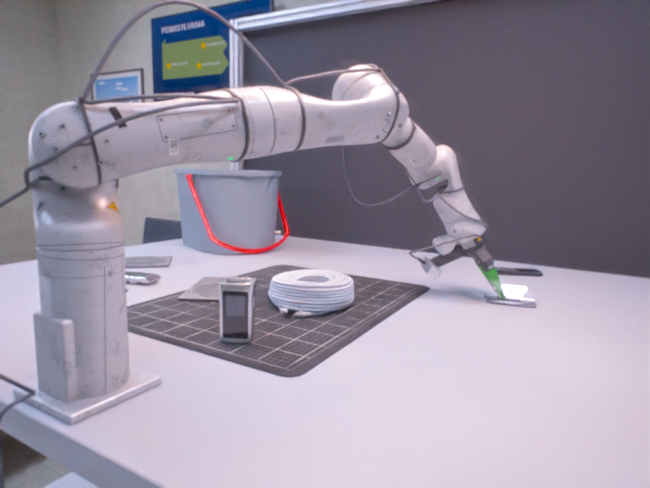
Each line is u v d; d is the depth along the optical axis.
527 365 0.690
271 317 0.870
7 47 3.136
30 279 1.114
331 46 1.710
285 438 0.488
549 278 1.267
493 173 1.474
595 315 0.944
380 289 1.093
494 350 0.745
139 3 2.951
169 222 2.928
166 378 0.618
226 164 2.751
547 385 0.626
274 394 0.582
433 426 0.519
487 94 1.455
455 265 1.409
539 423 0.531
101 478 0.479
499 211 1.478
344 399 0.574
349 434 0.499
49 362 0.535
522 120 1.413
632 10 1.244
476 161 1.496
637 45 1.248
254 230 1.493
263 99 0.597
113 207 0.572
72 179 0.494
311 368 0.656
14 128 3.223
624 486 0.427
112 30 3.107
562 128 1.361
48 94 3.395
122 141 0.507
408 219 1.637
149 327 0.800
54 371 0.531
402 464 0.450
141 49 2.992
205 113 0.557
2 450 1.956
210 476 0.426
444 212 0.996
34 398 0.536
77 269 0.514
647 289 1.172
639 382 0.643
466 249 1.015
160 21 2.760
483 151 1.482
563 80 1.345
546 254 1.423
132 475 0.433
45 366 0.540
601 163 1.322
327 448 0.473
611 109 1.295
